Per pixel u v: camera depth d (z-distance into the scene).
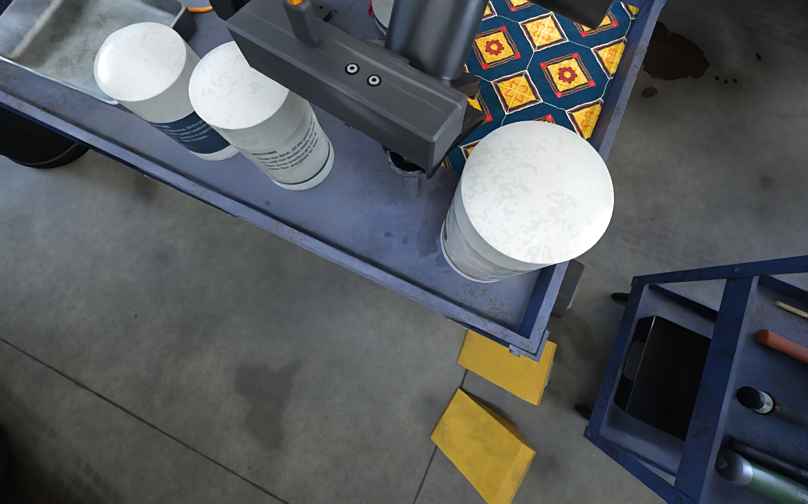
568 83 0.424
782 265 0.617
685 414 0.951
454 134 0.147
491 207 0.200
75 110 0.429
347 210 0.393
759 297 0.711
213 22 0.457
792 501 0.581
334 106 0.149
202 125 0.343
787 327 0.697
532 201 0.194
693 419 0.659
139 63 0.279
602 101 0.418
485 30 0.444
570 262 1.018
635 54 0.390
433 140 0.126
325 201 0.396
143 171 0.759
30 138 1.176
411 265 0.377
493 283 0.371
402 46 0.185
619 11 0.449
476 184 0.207
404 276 0.375
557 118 0.414
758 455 0.619
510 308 0.365
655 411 0.954
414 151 0.140
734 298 0.688
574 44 0.438
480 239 0.212
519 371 0.977
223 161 0.410
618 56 0.433
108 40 0.284
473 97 0.240
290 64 0.141
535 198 0.194
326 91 0.142
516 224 0.196
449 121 0.129
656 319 0.957
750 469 0.592
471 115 0.238
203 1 0.465
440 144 0.135
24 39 0.444
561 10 0.157
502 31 0.444
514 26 0.446
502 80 0.426
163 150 0.414
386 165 0.405
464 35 0.182
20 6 0.432
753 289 0.663
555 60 0.432
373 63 0.138
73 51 0.444
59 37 0.449
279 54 0.141
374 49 0.140
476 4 0.172
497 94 0.422
